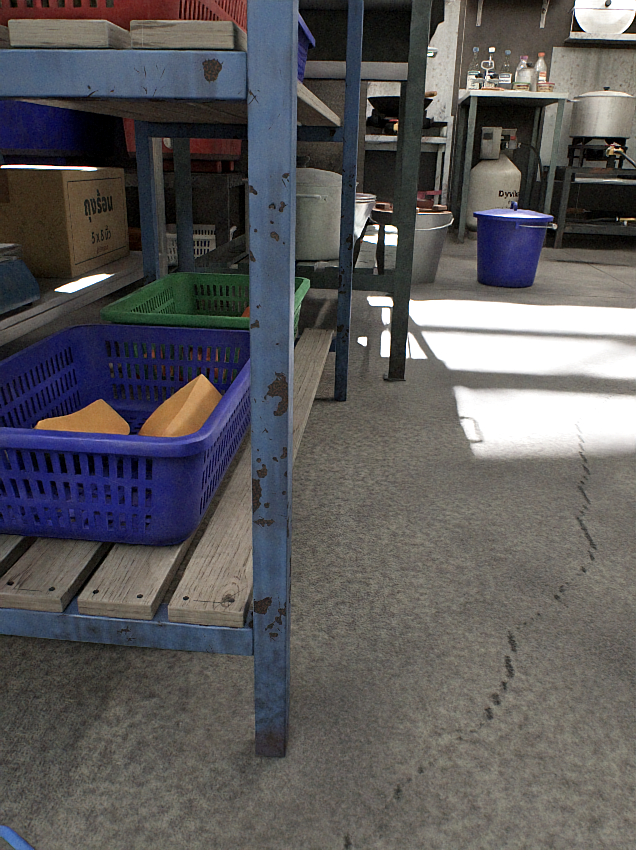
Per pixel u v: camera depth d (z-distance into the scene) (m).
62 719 0.575
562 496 0.993
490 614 0.728
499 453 1.135
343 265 1.261
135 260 1.567
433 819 0.497
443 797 0.514
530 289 2.645
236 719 0.581
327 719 0.584
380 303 2.294
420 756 0.550
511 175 4.088
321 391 1.410
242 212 2.604
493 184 4.097
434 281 2.751
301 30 0.961
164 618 0.510
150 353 0.848
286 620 0.496
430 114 4.370
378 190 4.599
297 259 1.482
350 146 1.185
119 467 0.709
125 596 0.510
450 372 1.564
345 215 1.228
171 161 2.100
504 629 0.705
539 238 2.603
